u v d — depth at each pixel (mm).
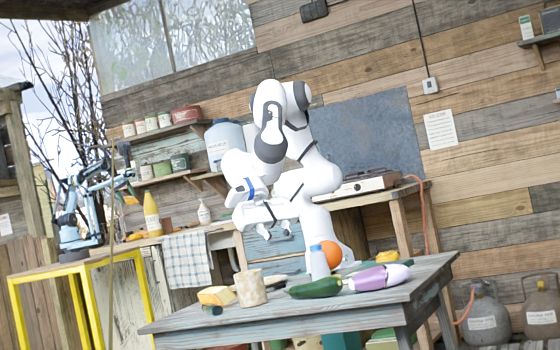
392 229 3964
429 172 3844
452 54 3744
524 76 3591
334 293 1840
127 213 4785
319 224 2563
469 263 3785
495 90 3659
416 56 3830
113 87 4852
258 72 4262
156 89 4602
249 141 4185
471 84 3711
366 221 4029
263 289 1987
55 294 4096
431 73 3800
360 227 3956
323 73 4077
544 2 3419
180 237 3811
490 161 3696
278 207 2075
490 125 3684
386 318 1734
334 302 1777
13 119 5181
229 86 4358
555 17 3373
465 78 3723
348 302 1747
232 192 2027
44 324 5043
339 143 4059
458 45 3726
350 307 1745
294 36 4139
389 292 1753
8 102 5167
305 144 2549
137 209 4745
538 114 3575
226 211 4436
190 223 4242
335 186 2556
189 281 3807
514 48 3603
